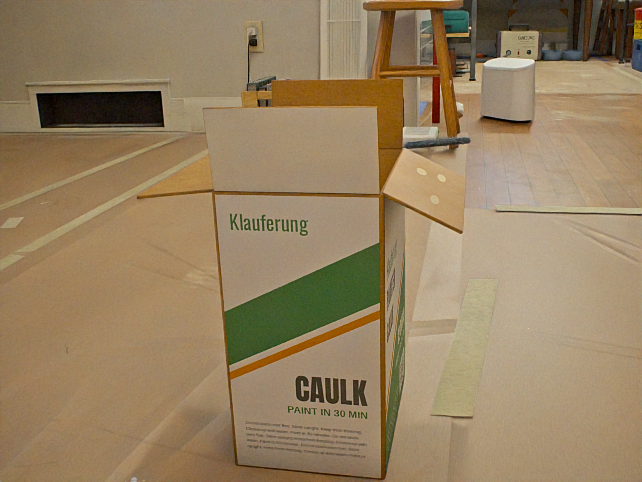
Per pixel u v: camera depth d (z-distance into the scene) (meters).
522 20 6.172
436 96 2.738
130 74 2.812
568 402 0.837
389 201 0.660
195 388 0.897
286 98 0.819
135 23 2.741
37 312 1.142
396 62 2.576
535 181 1.874
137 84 2.799
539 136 2.496
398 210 0.746
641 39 4.770
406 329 1.040
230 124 0.613
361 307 0.653
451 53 4.634
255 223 0.648
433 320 1.067
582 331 1.016
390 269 0.687
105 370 0.949
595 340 0.987
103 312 1.135
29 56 2.873
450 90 2.271
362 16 2.530
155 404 0.862
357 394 0.683
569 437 0.769
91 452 0.770
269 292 0.667
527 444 0.760
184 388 0.897
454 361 0.940
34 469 0.742
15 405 0.868
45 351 1.007
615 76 4.381
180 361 0.967
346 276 0.646
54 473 0.735
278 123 0.604
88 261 1.373
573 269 1.251
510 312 1.087
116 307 1.153
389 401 0.721
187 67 2.756
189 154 2.376
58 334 1.061
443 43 2.250
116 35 2.772
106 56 2.808
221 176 0.638
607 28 5.747
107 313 1.130
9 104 2.942
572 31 6.209
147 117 2.953
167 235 1.517
